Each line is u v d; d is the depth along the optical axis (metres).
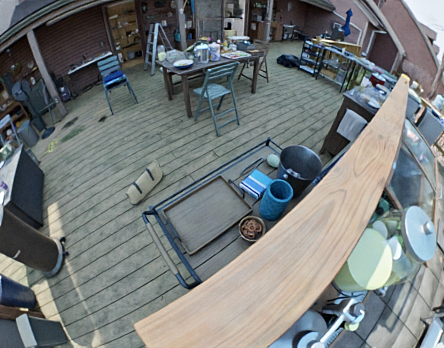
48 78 2.074
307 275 0.215
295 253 0.236
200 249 0.650
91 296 1.043
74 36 2.615
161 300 1.120
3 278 0.531
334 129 1.780
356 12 4.604
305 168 0.818
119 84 2.474
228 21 6.261
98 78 3.719
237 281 0.214
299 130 2.392
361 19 4.664
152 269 1.273
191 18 4.318
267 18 4.366
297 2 5.794
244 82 3.323
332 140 1.879
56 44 2.391
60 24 2.105
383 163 0.353
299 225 0.264
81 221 1.475
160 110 2.667
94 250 1.310
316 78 3.707
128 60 4.868
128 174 1.871
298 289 0.203
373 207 0.278
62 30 2.261
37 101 2.679
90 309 0.963
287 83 3.414
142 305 1.076
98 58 3.096
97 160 2.003
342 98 3.220
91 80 3.789
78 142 2.243
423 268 1.051
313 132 2.382
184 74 1.978
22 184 1.214
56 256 1.120
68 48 2.717
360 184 0.313
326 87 3.498
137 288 1.160
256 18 5.221
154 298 1.125
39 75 2.534
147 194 1.719
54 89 2.310
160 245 0.571
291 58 3.919
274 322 0.177
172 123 2.439
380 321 0.856
